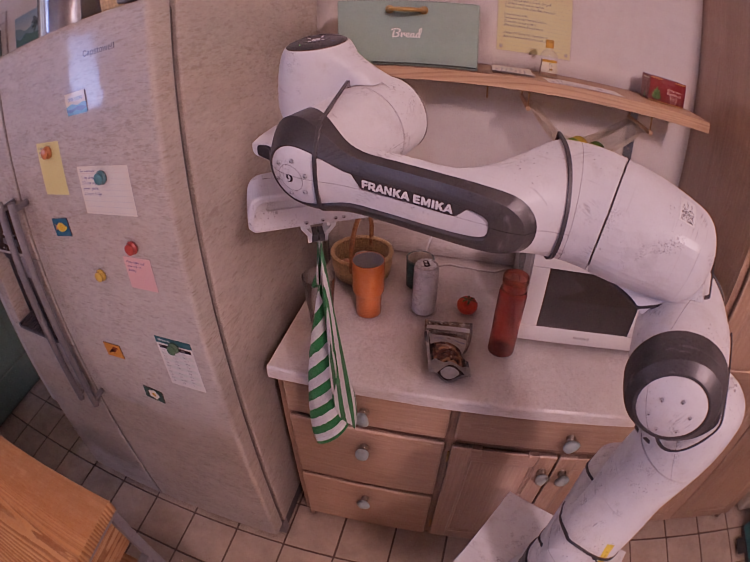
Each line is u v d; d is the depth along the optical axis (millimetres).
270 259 1138
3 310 1799
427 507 1308
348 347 1122
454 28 903
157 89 593
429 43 937
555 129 1145
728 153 822
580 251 338
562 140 347
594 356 1071
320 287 754
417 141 466
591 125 1150
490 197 327
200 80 699
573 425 964
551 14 1003
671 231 287
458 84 1194
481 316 1225
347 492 1358
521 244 340
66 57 575
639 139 1123
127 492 1589
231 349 981
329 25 1174
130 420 1187
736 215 794
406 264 1316
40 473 644
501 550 774
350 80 430
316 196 398
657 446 372
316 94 449
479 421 1022
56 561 493
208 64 709
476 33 898
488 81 936
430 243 1477
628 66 1016
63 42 559
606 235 314
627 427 932
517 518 838
